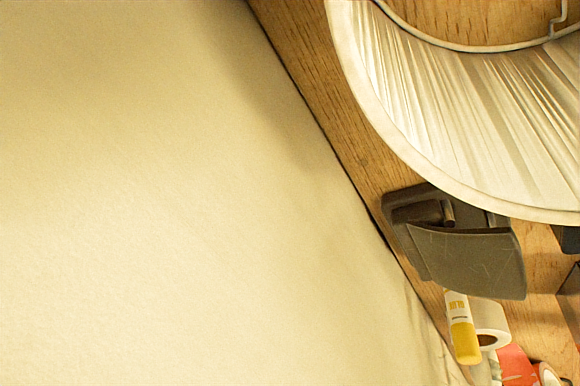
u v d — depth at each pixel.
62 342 0.083
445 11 0.223
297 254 0.202
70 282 0.088
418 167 0.123
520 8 0.217
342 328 0.229
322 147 0.295
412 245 0.335
